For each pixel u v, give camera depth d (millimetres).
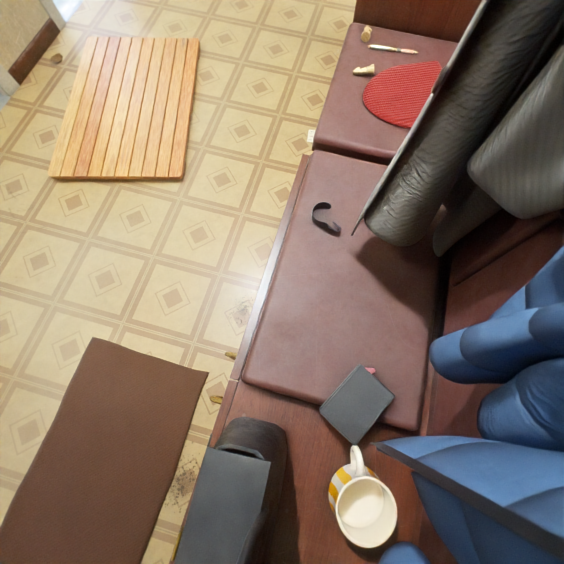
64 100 1386
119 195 1234
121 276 1126
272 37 1535
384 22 900
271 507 411
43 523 876
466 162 364
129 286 1114
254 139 1333
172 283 1120
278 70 1465
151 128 1296
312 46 1519
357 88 824
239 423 479
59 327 1063
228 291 1114
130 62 1414
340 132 776
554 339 161
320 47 1518
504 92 283
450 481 138
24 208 1209
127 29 1538
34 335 1053
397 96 806
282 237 689
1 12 1286
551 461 139
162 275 1129
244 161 1296
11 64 1368
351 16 1593
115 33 1528
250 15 1584
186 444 954
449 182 375
